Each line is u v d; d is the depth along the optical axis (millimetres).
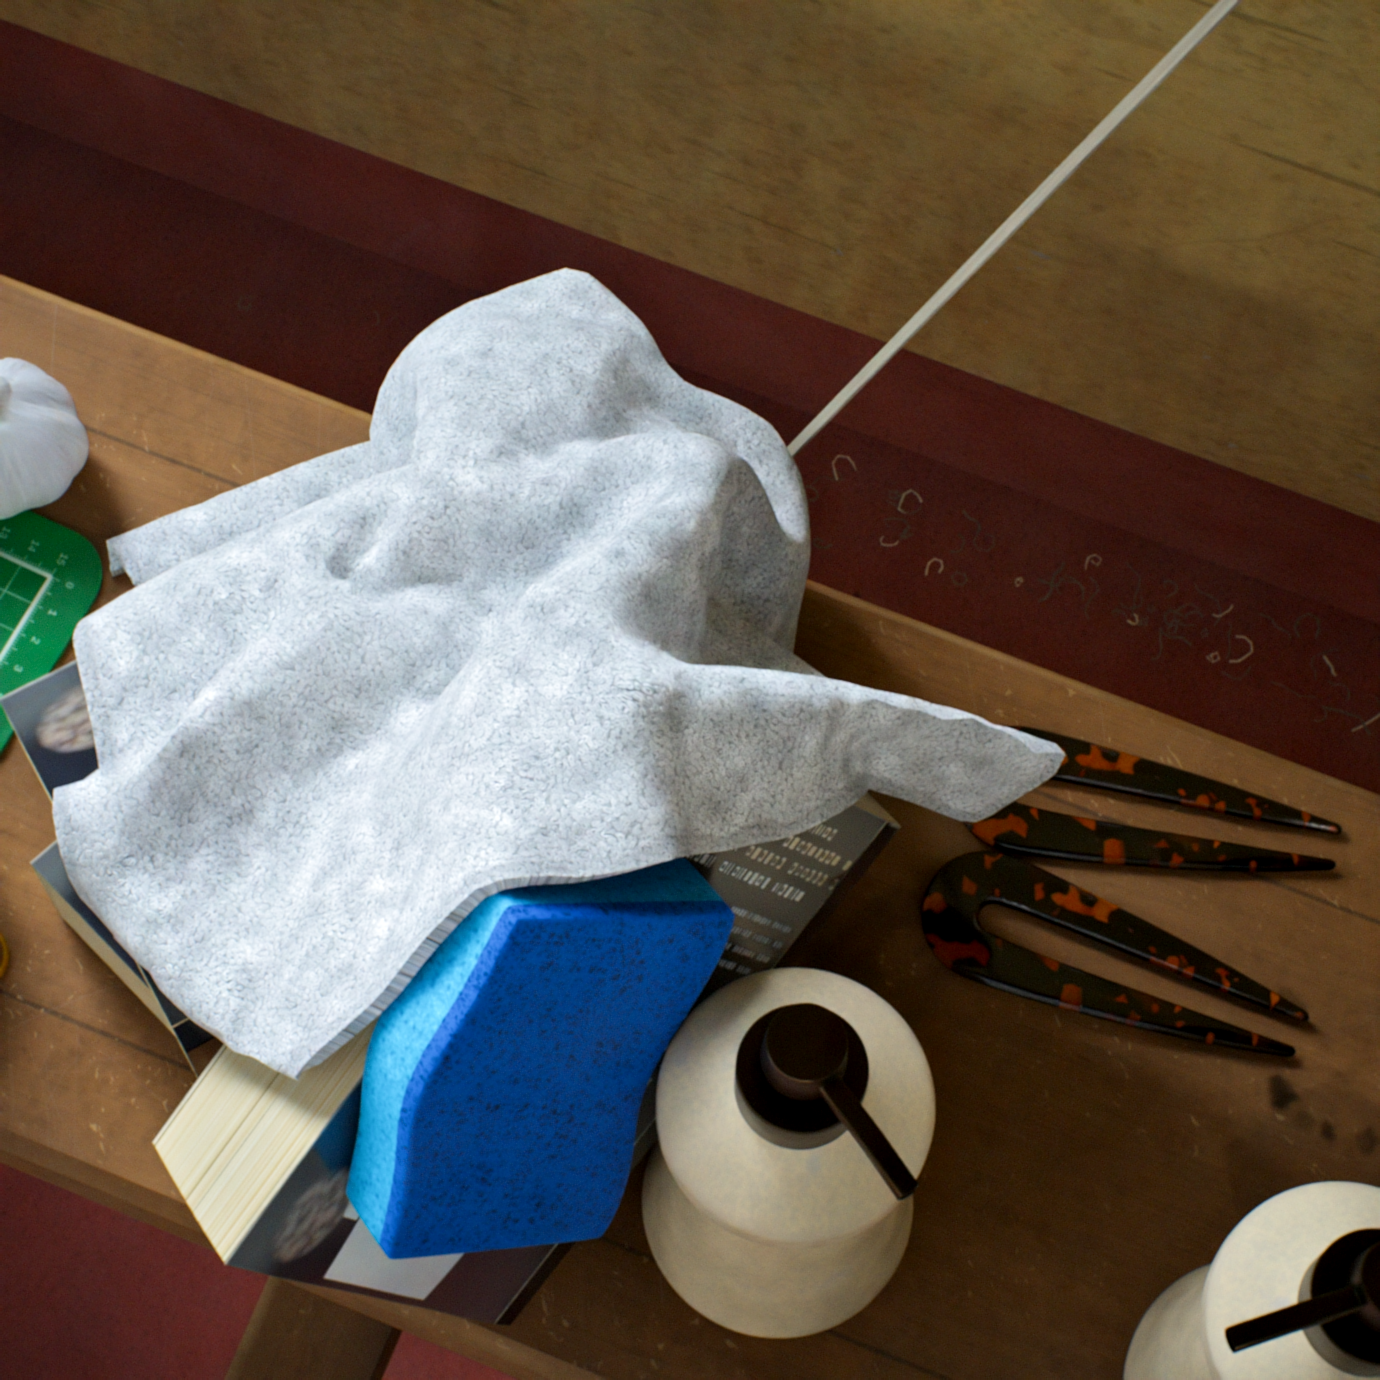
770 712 713
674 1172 712
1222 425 1394
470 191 1476
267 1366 965
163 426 919
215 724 751
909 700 748
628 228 1447
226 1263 720
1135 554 1518
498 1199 718
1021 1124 842
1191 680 1492
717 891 743
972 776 779
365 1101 709
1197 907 867
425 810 712
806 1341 817
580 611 713
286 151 1513
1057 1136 841
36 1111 836
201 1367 1351
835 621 899
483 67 1368
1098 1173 837
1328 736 1482
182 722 750
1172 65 640
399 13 1355
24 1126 835
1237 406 1374
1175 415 1402
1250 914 867
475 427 790
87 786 745
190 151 1554
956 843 873
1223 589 1511
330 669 764
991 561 1514
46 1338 1355
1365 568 1461
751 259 1427
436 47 1368
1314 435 1370
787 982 725
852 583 1508
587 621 710
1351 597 1493
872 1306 821
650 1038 717
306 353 1550
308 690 762
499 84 1375
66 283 1563
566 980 690
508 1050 692
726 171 1365
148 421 920
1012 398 1448
